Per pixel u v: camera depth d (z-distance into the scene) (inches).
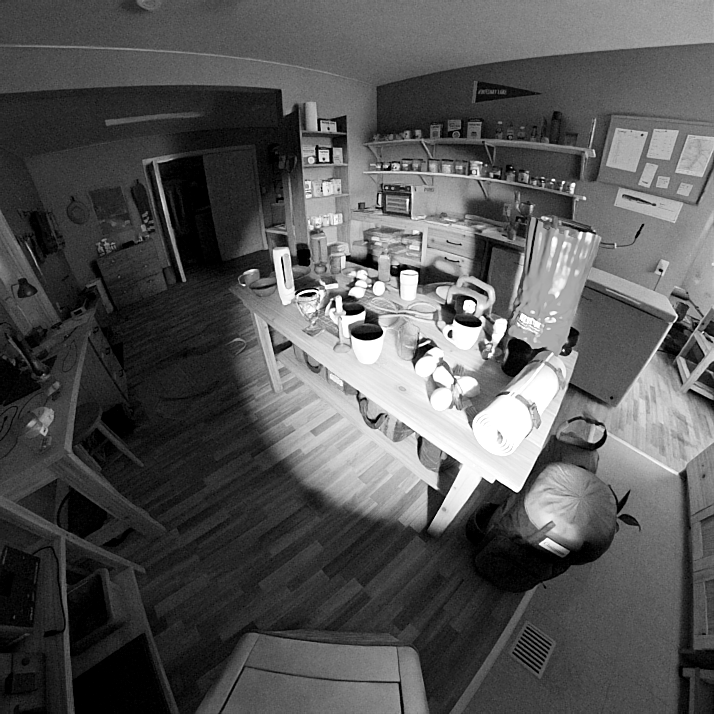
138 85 41.07
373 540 42.05
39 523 18.47
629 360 53.09
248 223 178.89
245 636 13.62
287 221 100.08
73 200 91.27
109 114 63.35
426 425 25.87
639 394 65.33
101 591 25.09
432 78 70.77
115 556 28.32
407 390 29.82
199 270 170.56
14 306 50.73
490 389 29.47
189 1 27.56
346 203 101.97
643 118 38.16
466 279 40.98
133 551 35.54
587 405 64.00
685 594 24.07
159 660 20.76
